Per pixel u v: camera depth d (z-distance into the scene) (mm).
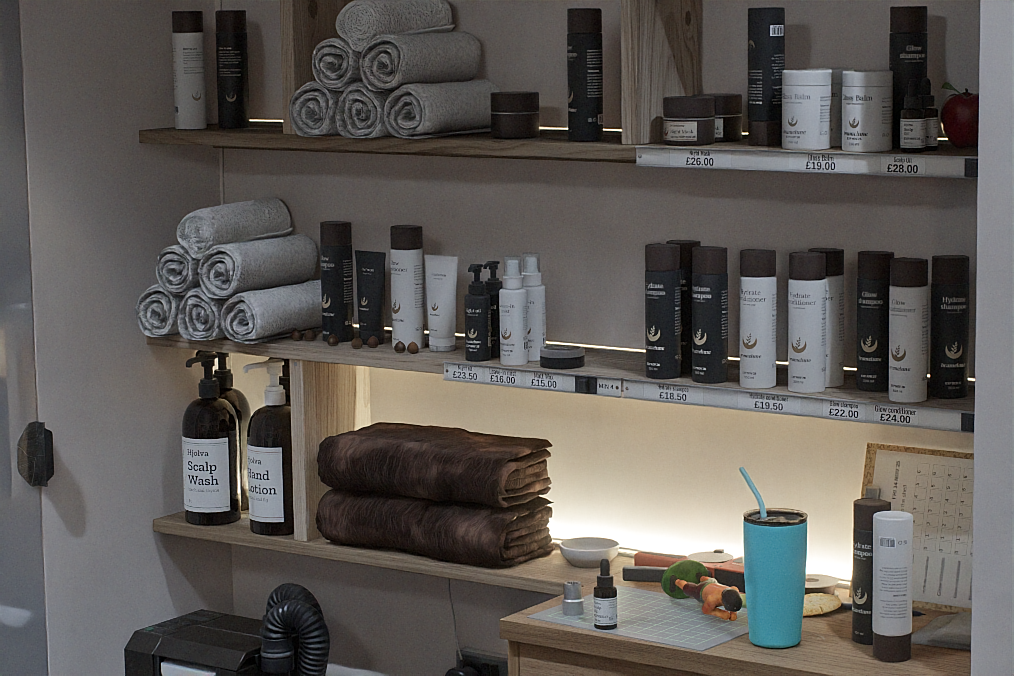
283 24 3805
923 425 3249
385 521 3797
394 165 3965
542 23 3764
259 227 4000
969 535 3422
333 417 3949
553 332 3826
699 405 3442
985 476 2986
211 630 3913
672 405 3717
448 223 3917
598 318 3774
